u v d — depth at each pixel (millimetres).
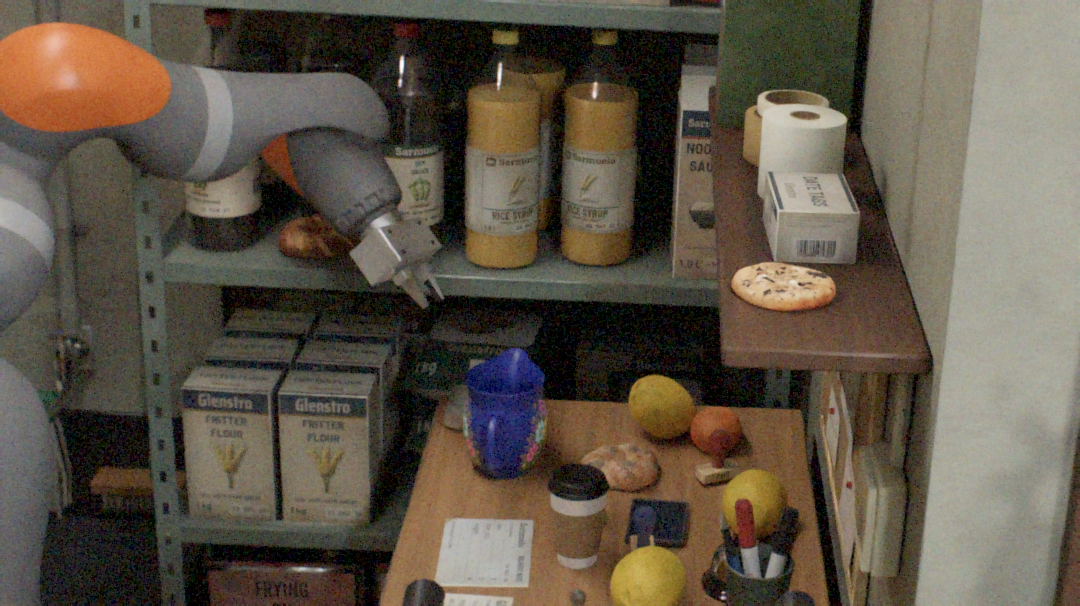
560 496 1829
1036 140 1285
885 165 1732
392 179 2132
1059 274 1324
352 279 2280
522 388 2086
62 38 1757
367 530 2418
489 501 1993
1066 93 1274
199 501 2397
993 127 1278
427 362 2411
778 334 1397
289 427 2368
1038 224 1308
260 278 2268
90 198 2687
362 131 2080
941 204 1384
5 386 1547
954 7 1366
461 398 2178
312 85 2047
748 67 1908
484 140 2261
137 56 1838
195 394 2341
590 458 2067
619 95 2323
